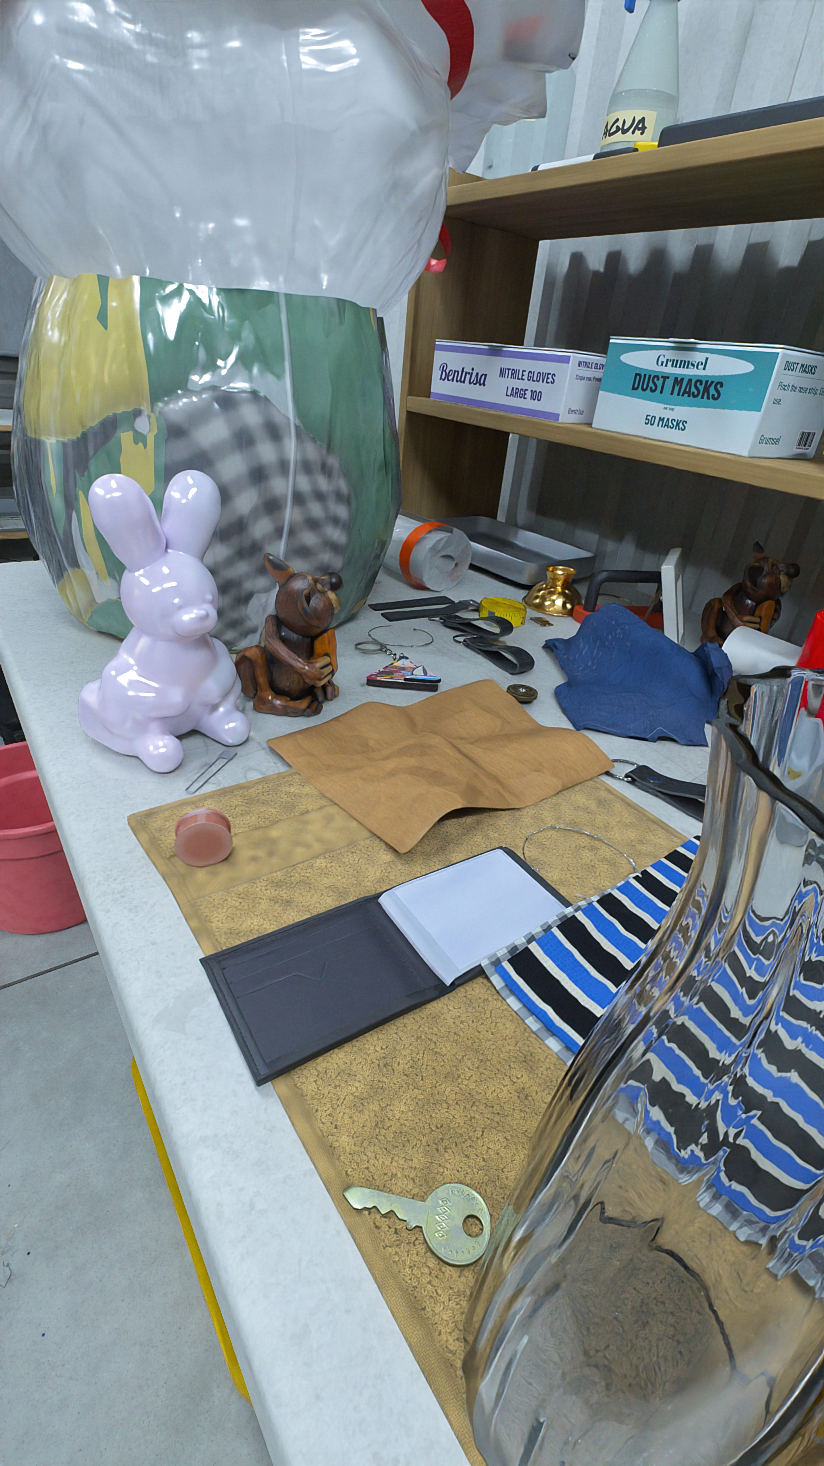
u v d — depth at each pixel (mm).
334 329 485
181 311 446
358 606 676
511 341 955
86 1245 814
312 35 377
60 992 1115
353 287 482
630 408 661
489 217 799
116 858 352
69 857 375
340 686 558
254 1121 241
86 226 414
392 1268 202
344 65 384
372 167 414
